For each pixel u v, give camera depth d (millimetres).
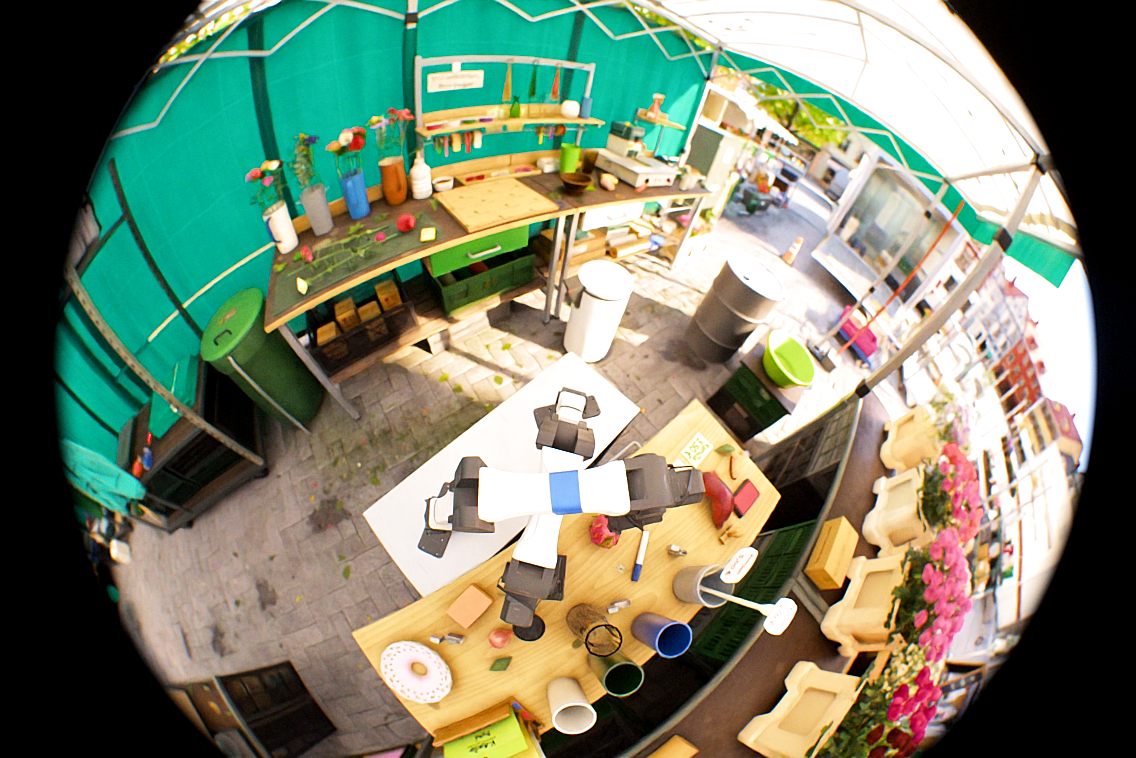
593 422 894
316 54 475
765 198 4689
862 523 677
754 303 1638
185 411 482
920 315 5700
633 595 587
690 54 1563
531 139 1748
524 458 797
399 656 382
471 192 1311
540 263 2013
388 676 334
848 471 801
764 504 762
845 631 390
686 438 861
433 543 613
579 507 325
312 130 797
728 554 665
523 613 374
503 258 1972
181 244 508
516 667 446
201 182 442
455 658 431
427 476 716
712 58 1695
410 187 1323
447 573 585
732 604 738
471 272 1846
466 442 792
